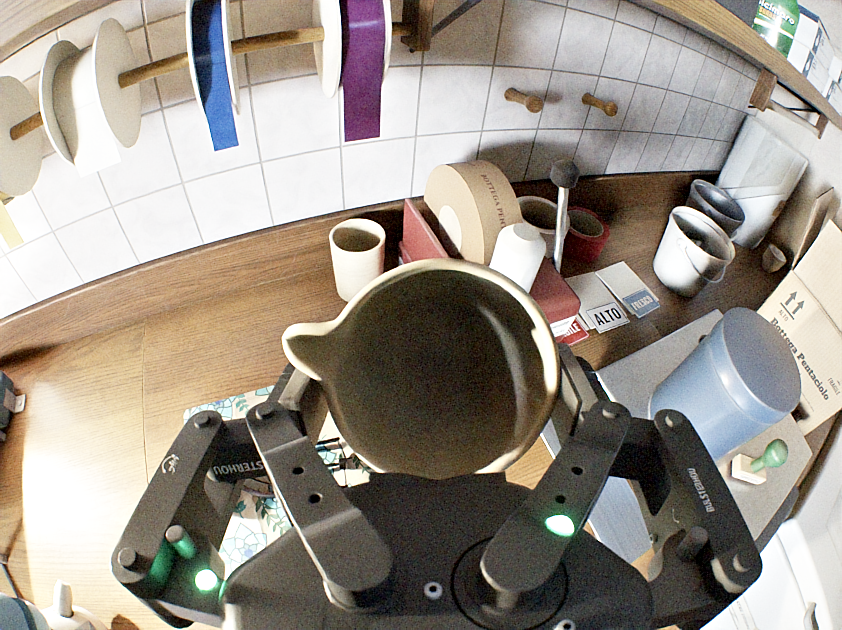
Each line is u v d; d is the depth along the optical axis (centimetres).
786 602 33.9
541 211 58.8
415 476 8.4
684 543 5.9
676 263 57.9
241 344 48.6
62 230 34.1
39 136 19.2
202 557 6.5
